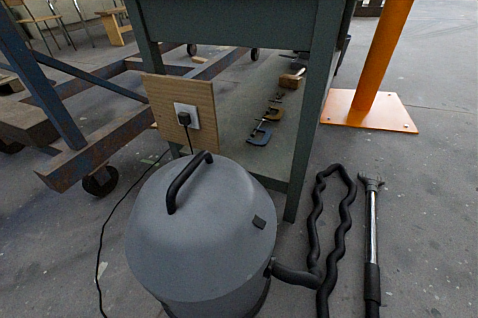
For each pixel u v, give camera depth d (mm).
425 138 1180
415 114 1367
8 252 824
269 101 1157
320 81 474
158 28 583
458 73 1790
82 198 1007
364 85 1328
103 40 3673
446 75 1775
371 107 1441
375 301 605
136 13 572
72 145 822
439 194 902
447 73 1803
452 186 928
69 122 785
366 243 743
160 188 421
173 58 2610
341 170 1004
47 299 692
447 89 1591
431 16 3505
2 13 568
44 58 683
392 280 672
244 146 878
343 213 832
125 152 1254
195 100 648
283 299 652
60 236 862
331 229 814
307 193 949
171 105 707
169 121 762
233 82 1944
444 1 4574
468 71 1809
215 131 691
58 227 895
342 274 694
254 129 941
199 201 390
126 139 1016
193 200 392
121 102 1768
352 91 1634
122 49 3113
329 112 1425
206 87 600
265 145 863
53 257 798
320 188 929
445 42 2435
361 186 959
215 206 386
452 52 2177
